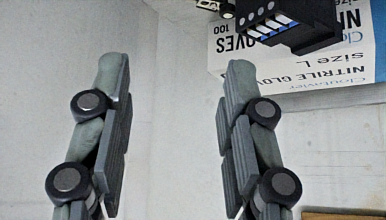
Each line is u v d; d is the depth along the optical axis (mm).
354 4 318
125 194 620
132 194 623
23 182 452
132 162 638
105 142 118
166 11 376
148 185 634
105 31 623
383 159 436
